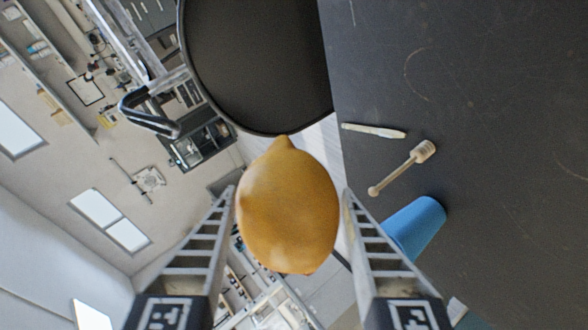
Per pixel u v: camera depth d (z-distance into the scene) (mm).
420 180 477
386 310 137
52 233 3888
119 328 3826
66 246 3994
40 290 2946
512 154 326
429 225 452
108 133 3948
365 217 191
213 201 5066
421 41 333
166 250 5444
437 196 467
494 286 485
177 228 5353
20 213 3527
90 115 3730
